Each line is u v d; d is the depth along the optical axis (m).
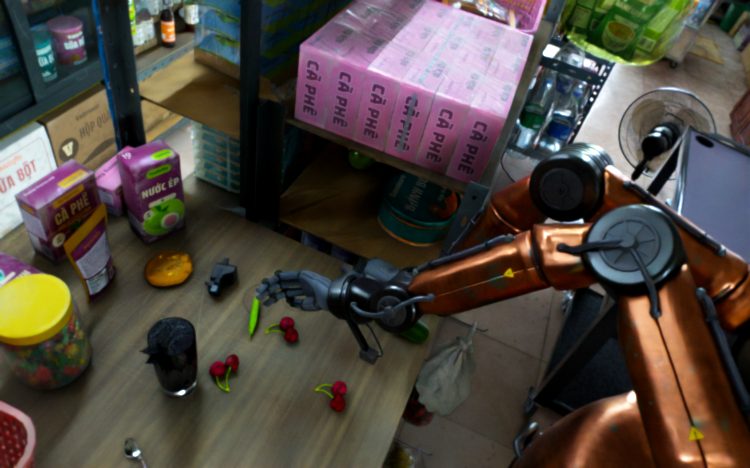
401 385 0.937
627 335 0.500
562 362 1.783
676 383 0.455
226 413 0.843
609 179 0.660
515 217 0.745
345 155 1.393
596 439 0.645
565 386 1.806
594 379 1.995
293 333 0.942
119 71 1.068
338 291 0.717
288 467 0.802
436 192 1.231
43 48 1.928
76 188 0.933
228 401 0.857
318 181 1.297
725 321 0.606
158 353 0.719
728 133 4.226
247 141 1.013
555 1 1.590
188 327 0.777
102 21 0.967
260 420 0.846
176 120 2.778
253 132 1.022
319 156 1.369
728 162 1.633
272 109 0.985
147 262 1.021
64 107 2.117
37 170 2.073
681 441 0.435
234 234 1.114
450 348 1.191
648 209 0.520
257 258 1.080
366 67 0.882
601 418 0.672
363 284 0.722
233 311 0.980
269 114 0.996
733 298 0.595
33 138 1.991
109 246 0.943
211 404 0.848
